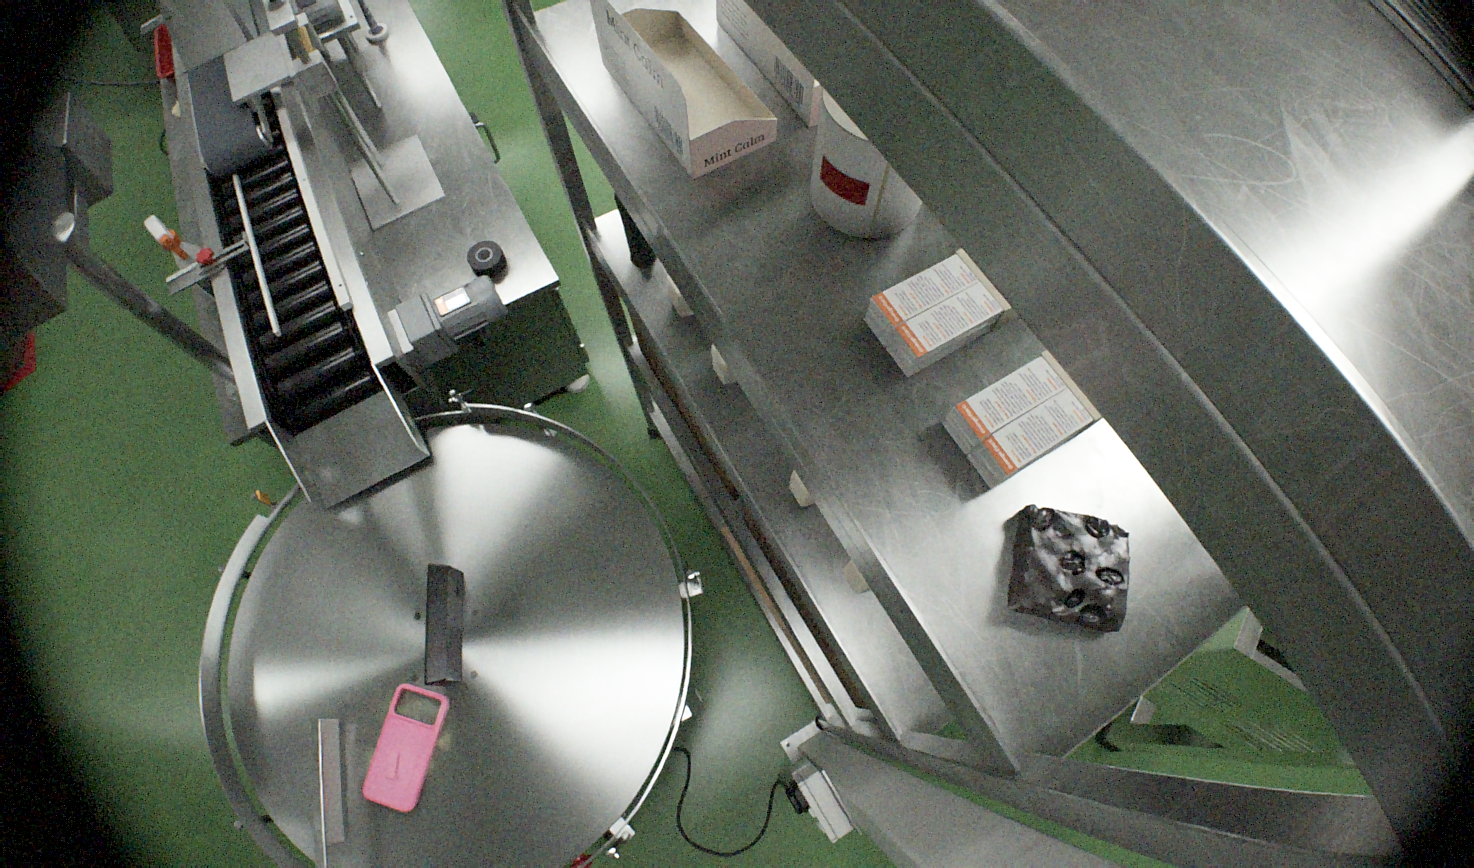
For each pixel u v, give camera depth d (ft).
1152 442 0.519
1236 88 0.573
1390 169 0.546
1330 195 0.528
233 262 3.460
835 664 3.245
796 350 1.678
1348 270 0.497
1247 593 0.494
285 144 3.755
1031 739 1.344
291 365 3.212
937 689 1.462
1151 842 0.798
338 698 2.924
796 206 1.851
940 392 1.643
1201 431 0.467
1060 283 0.528
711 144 1.803
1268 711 2.616
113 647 4.697
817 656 3.474
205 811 4.292
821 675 3.346
